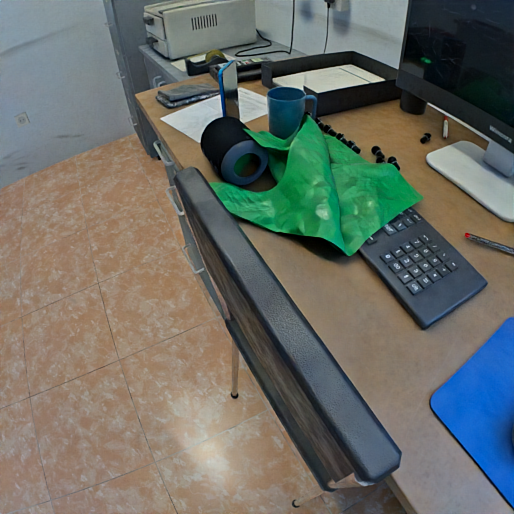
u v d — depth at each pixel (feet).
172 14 3.435
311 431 1.029
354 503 2.707
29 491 2.718
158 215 5.475
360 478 0.657
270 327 0.914
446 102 1.882
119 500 2.763
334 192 1.559
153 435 3.240
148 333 4.065
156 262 4.815
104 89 6.386
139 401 3.492
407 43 1.906
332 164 1.799
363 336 1.261
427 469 0.912
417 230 1.552
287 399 1.216
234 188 1.787
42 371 3.700
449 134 2.271
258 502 2.780
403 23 2.433
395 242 1.506
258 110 2.513
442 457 0.930
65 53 5.439
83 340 4.002
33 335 4.043
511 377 1.066
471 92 1.681
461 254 1.444
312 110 2.185
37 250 5.103
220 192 1.759
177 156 2.130
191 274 4.647
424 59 1.860
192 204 1.263
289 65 2.860
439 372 1.134
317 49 3.646
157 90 2.964
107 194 5.952
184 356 3.855
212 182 1.857
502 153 1.806
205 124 2.398
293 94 2.143
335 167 1.783
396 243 1.502
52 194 6.116
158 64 3.907
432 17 1.636
